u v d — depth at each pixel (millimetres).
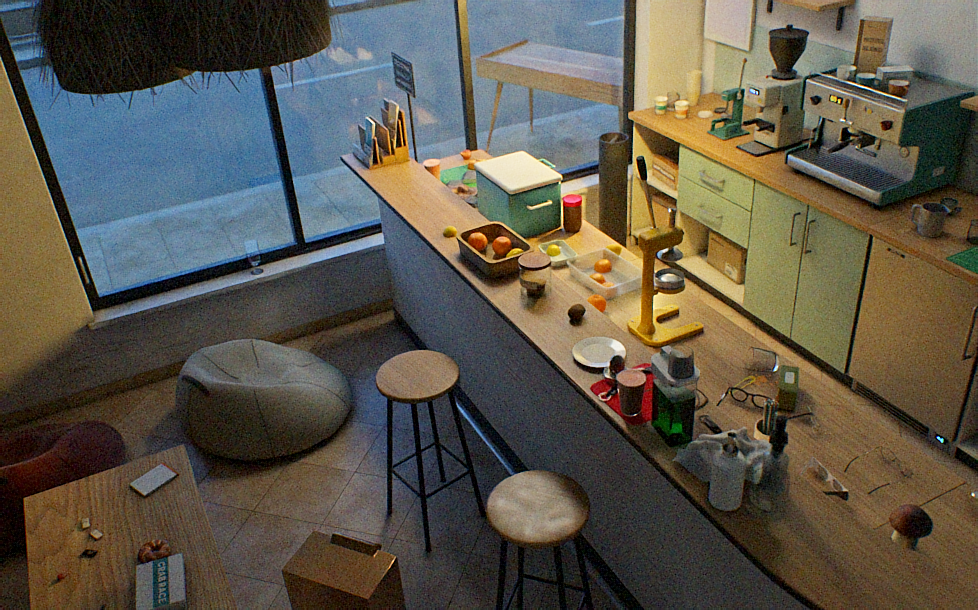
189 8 2200
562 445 3341
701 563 2636
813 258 4123
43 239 4076
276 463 4035
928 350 3671
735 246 4856
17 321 4191
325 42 2439
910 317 3706
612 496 3069
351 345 4832
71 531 3161
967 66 3792
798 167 4184
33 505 3291
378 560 3041
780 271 4358
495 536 3565
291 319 4863
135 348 4524
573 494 2712
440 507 3726
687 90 5111
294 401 3978
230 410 3892
